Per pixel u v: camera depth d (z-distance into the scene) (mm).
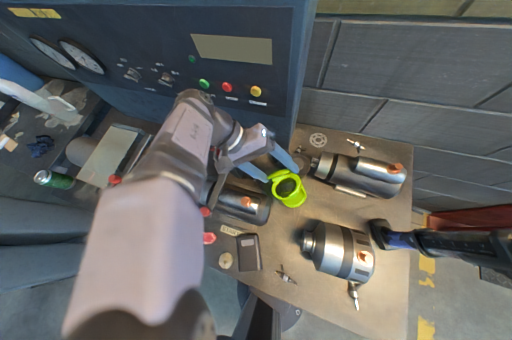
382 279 507
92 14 365
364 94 516
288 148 657
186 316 99
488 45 327
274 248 580
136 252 103
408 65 403
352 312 490
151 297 92
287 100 416
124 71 527
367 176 486
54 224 1136
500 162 582
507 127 463
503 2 275
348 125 656
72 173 833
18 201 1002
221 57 359
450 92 428
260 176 472
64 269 1121
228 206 497
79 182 807
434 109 483
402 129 588
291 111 449
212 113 297
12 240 1038
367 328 473
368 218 570
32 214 1041
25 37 531
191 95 271
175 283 103
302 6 238
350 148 666
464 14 301
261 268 546
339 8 348
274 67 340
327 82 514
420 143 621
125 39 401
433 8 306
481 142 534
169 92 554
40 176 704
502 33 307
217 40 326
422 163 724
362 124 632
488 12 290
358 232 451
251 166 453
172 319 93
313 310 505
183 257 117
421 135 585
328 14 366
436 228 1162
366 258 382
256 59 336
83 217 1324
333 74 484
